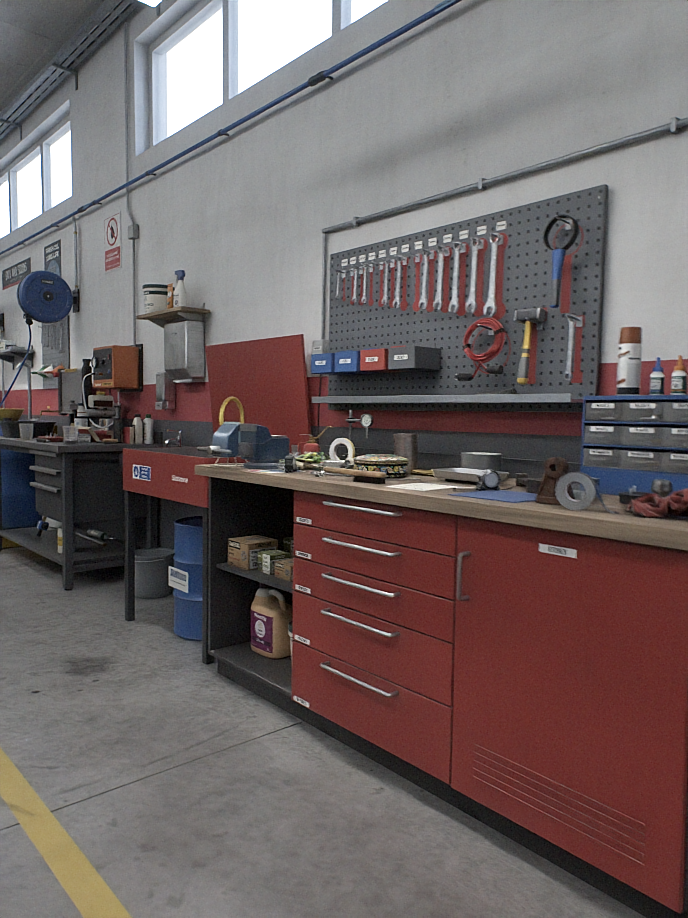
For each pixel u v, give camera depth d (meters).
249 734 2.442
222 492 2.962
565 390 2.346
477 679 1.861
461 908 1.611
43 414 6.427
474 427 2.682
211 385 3.987
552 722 1.693
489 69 2.582
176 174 4.387
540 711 1.717
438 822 1.940
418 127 2.851
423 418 2.880
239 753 2.307
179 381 4.284
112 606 3.998
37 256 6.391
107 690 2.808
